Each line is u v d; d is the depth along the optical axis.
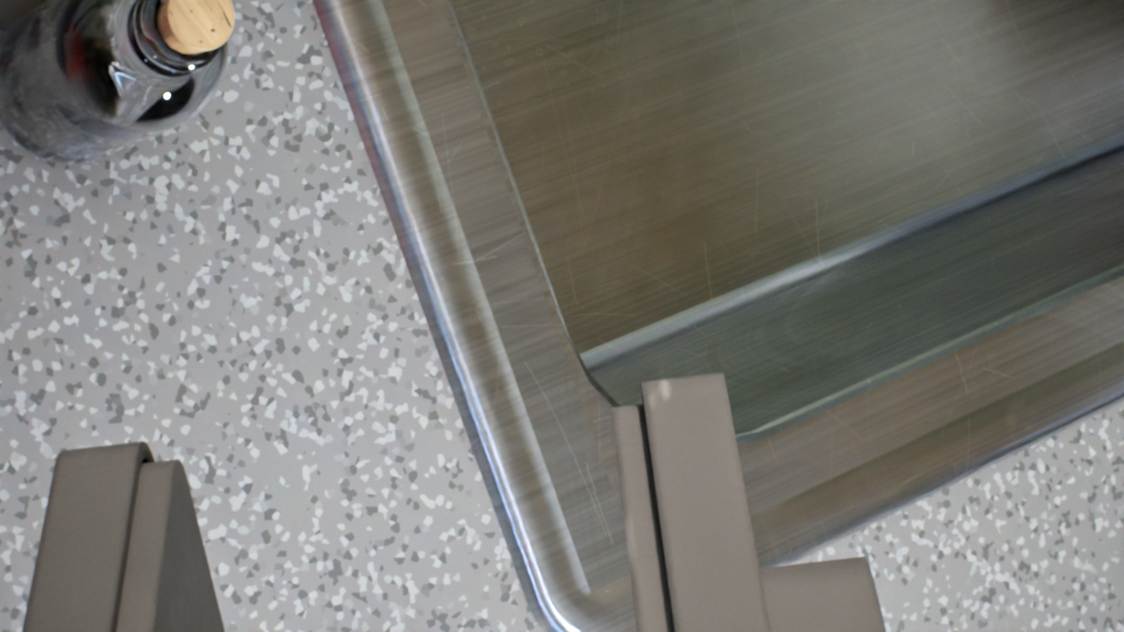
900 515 0.732
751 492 0.705
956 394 0.742
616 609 0.680
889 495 0.726
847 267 0.923
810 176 0.932
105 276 0.622
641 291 0.893
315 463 0.645
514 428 0.669
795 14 0.935
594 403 0.683
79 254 0.619
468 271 0.667
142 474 0.150
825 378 0.749
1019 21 0.986
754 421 0.721
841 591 0.144
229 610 0.631
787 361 0.790
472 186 0.670
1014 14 0.985
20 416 0.609
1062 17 0.996
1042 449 0.759
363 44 0.656
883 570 0.728
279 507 0.639
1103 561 0.767
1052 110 0.990
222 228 0.638
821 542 0.714
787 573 0.146
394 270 0.660
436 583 0.659
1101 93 1.003
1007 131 0.978
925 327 0.777
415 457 0.659
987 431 0.745
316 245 0.650
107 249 0.623
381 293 0.658
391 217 0.660
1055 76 0.992
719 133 0.914
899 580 0.730
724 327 0.880
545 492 0.673
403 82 0.662
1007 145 0.978
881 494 0.724
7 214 0.611
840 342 0.794
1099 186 0.929
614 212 0.891
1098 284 0.773
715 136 0.914
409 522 0.656
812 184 0.932
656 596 0.135
